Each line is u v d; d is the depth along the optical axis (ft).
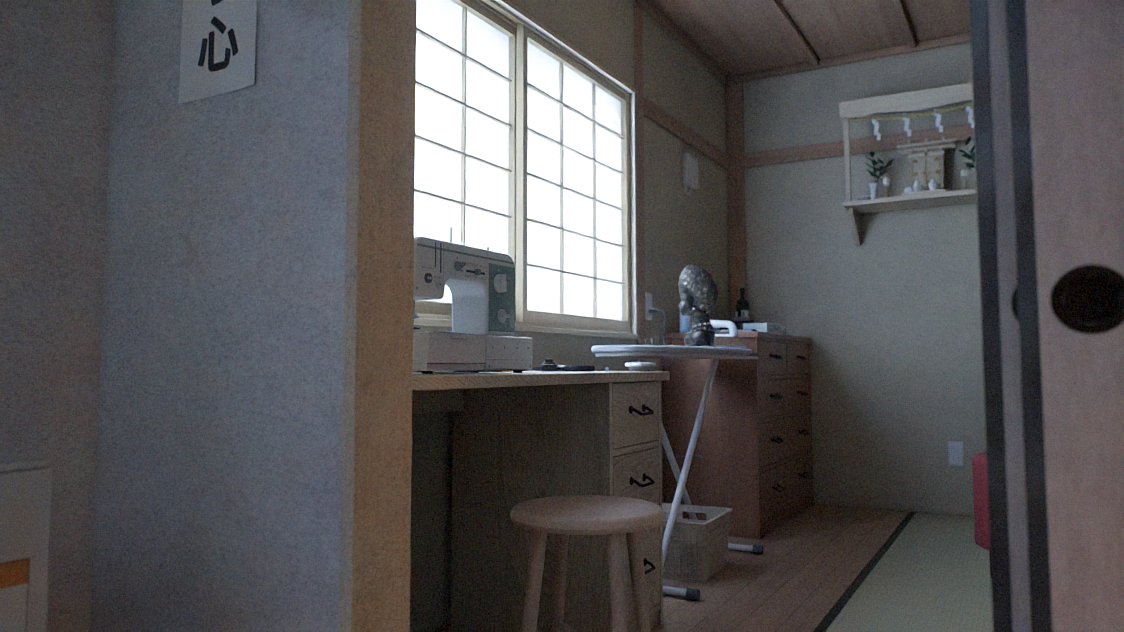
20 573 3.246
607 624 6.773
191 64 4.623
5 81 4.490
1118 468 2.533
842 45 14.033
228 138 4.443
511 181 9.298
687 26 13.236
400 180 4.203
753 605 8.279
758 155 15.180
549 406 7.172
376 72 4.075
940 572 9.587
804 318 14.643
